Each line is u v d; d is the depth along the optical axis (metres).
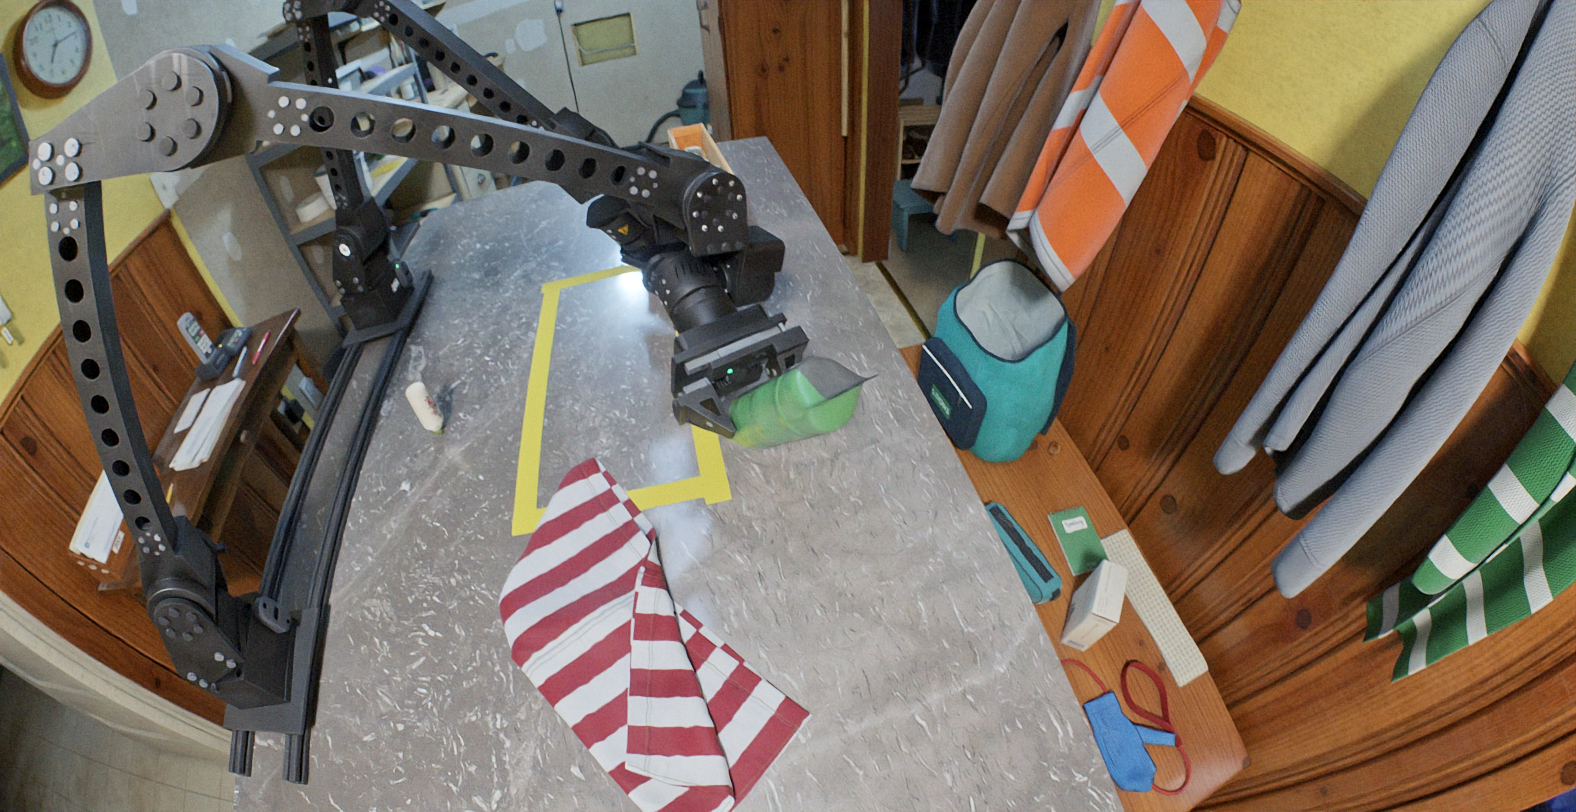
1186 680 0.689
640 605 0.446
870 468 0.556
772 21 1.661
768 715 0.392
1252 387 0.601
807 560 0.489
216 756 0.776
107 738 0.713
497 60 2.589
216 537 0.686
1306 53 0.375
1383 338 0.281
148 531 0.217
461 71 0.480
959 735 0.373
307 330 1.448
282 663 0.355
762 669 0.421
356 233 0.624
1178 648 0.729
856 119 1.927
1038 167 0.669
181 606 0.239
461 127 0.276
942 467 0.552
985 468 1.021
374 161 1.648
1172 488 0.800
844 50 1.718
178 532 0.257
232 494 0.759
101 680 0.440
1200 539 0.740
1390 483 0.278
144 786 0.672
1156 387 0.808
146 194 0.682
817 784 0.354
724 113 2.025
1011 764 0.351
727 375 0.468
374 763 0.339
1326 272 0.444
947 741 0.370
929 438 0.579
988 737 0.369
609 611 0.441
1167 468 0.815
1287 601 0.555
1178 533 0.794
